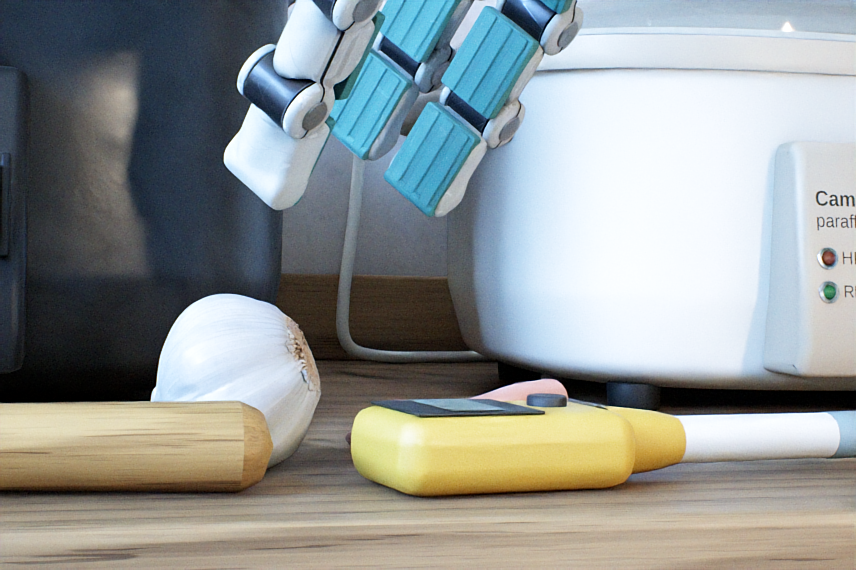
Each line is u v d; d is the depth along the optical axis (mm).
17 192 479
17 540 353
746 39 603
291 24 374
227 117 537
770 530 402
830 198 597
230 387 430
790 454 469
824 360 592
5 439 387
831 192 598
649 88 609
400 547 376
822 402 695
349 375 764
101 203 512
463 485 408
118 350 519
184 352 432
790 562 404
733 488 440
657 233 611
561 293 628
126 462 393
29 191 503
